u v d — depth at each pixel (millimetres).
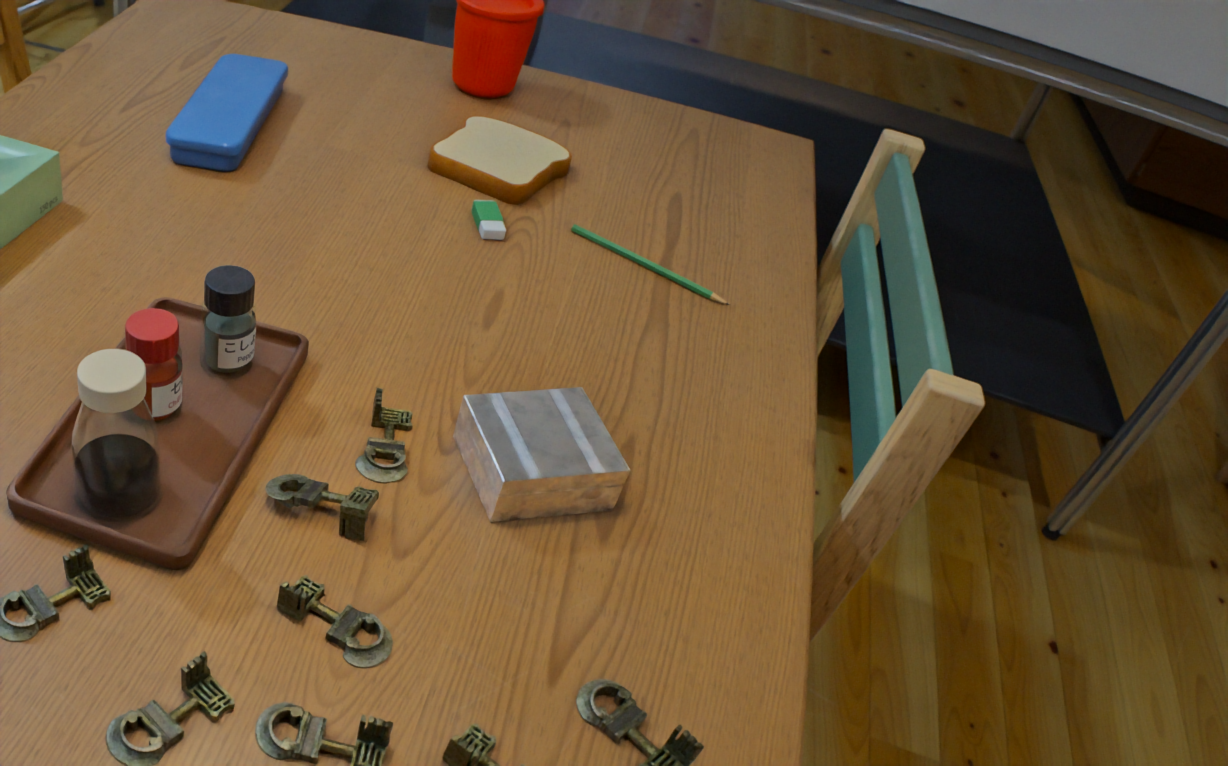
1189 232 2470
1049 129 2859
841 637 1466
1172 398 1367
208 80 1026
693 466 701
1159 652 1453
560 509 659
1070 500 1563
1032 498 1690
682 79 2311
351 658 579
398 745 543
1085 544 1615
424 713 558
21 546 631
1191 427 1860
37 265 842
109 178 945
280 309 810
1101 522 1655
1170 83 1104
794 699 569
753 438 725
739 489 687
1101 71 1142
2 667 569
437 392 746
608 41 2447
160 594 609
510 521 659
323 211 916
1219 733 1345
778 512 673
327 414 725
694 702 566
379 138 1020
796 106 2252
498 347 786
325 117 1048
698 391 759
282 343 766
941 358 657
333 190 943
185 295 818
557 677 576
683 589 624
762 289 862
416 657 583
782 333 818
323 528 650
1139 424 1418
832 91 2335
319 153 992
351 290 831
